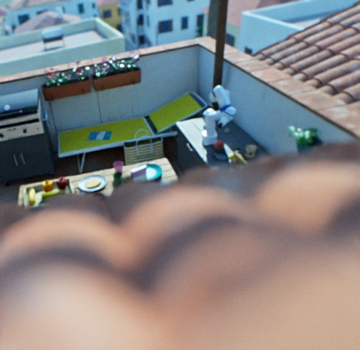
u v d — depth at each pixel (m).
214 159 2.889
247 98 3.085
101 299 0.247
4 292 0.250
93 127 4.308
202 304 0.217
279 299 0.154
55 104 4.192
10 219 0.825
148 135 3.901
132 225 0.483
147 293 0.294
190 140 3.219
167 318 0.239
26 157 3.822
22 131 3.613
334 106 2.208
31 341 0.150
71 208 0.704
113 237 0.475
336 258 0.203
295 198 0.446
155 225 0.412
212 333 0.188
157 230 0.392
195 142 3.170
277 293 0.186
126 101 4.266
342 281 0.145
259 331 0.145
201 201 0.432
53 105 4.197
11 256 0.352
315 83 3.257
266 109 2.808
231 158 2.786
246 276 0.216
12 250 0.378
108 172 2.628
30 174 3.961
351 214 0.349
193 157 3.229
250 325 0.151
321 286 0.148
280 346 0.132
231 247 0.262
